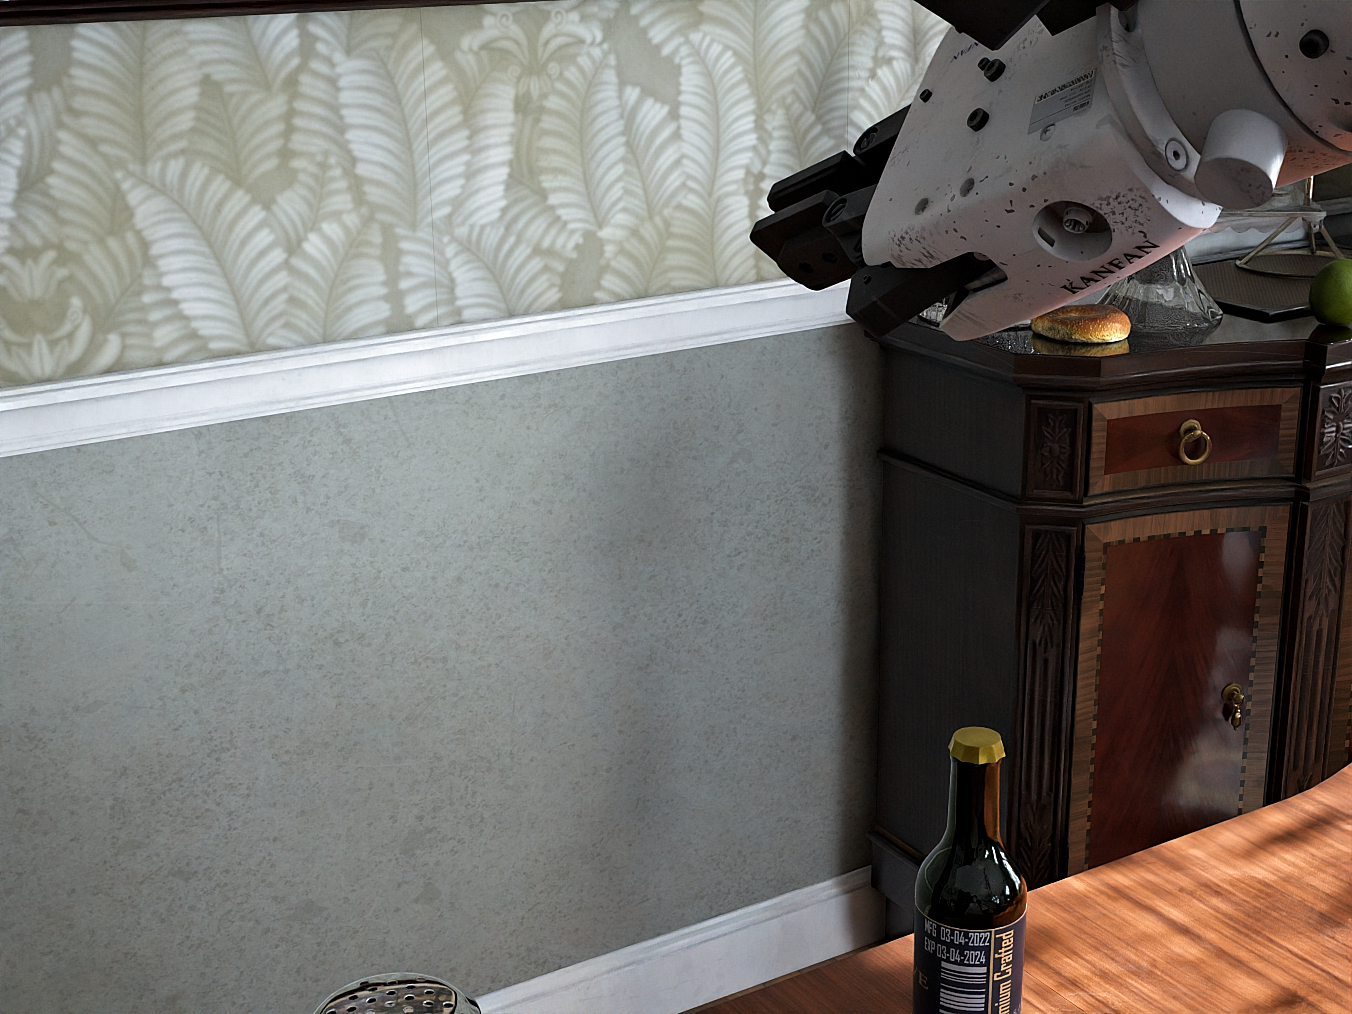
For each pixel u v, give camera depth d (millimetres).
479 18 1933
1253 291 2300
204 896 2031
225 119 1823
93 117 1759
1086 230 512
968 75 542
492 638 2136
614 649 2229
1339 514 2197
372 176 1916
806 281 620
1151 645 2200
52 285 1779
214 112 1816
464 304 2008
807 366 2269
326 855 2097
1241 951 1102
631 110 2052
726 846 2401
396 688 2087
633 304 2104
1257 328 2136
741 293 2167
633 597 2224
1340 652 2275
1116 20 475
